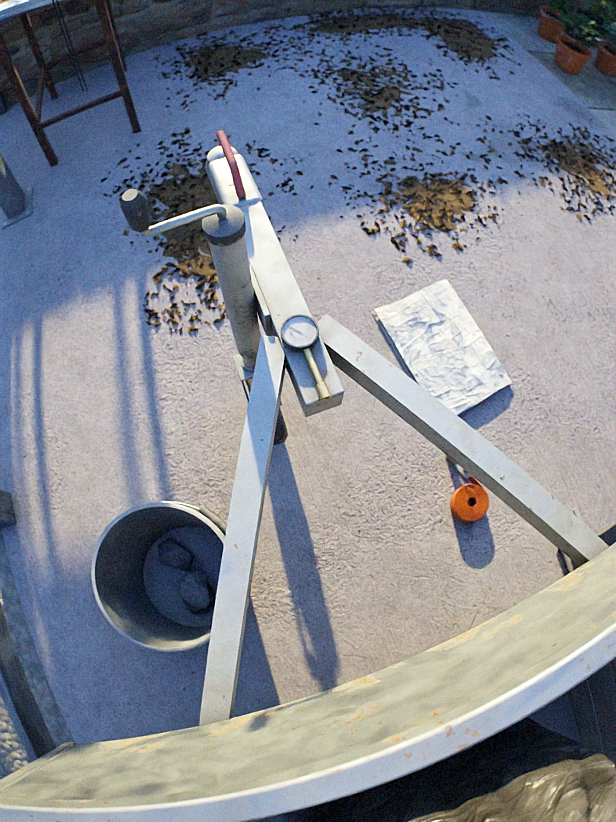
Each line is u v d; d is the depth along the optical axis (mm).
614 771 266
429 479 1161
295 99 1622
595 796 237
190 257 1365
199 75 1694
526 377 1251
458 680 428
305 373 730
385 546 1108
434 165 1506
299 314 740
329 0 1850
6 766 854
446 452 740
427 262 1366
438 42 1833
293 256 1366
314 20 1877
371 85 1662
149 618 953
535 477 1160
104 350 1268
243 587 633
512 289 1344
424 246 1385
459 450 699
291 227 1401
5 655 747
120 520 863
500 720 293
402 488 1154
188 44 1803
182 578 1050
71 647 1004
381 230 1402
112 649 1009
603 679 447
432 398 724
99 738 920
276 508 1137
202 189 1443
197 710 966
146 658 1006
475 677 414
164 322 1295
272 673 1004
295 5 1834
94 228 1411
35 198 1472
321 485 1156
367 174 1480
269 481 1158
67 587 1057
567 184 1512
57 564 1075
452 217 1427
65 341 1277
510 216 1440
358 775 280
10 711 669
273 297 773
